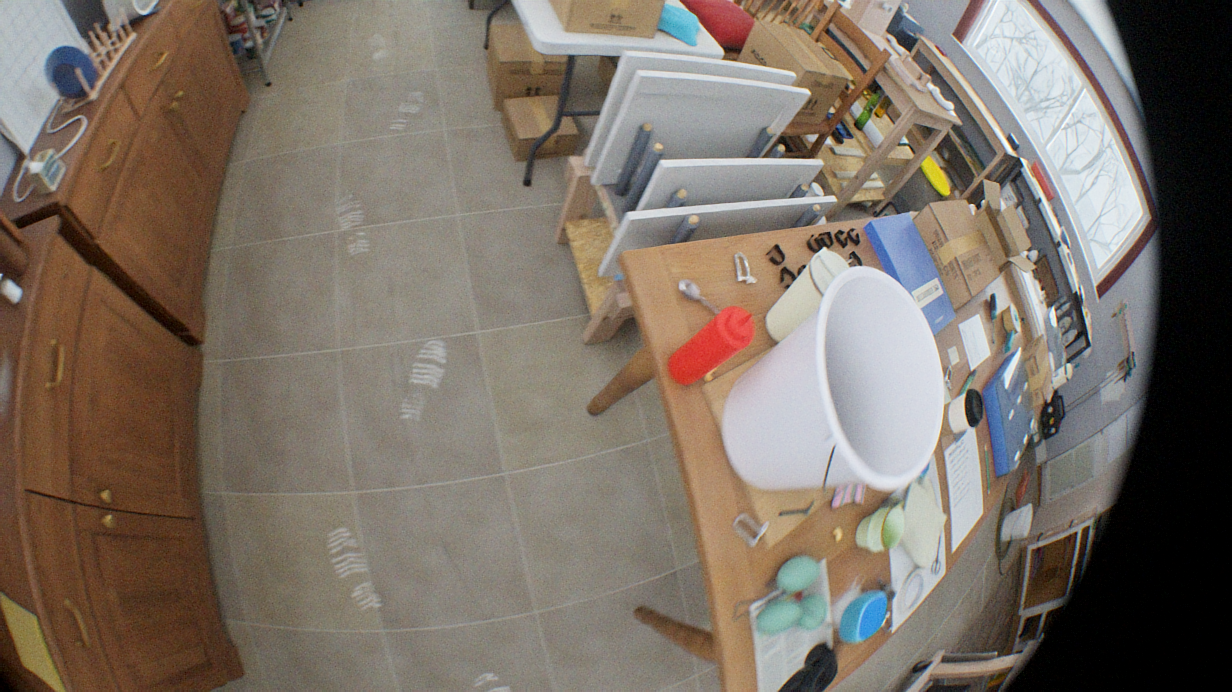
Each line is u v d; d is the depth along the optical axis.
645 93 0.913
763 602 0.440
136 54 0.850
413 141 1.828
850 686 0.687
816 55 1.321
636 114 0.978
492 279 1.540
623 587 1.056
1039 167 1.194
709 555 0.488
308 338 1.371
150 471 0.800
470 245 1.599
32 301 0.472
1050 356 0.615
